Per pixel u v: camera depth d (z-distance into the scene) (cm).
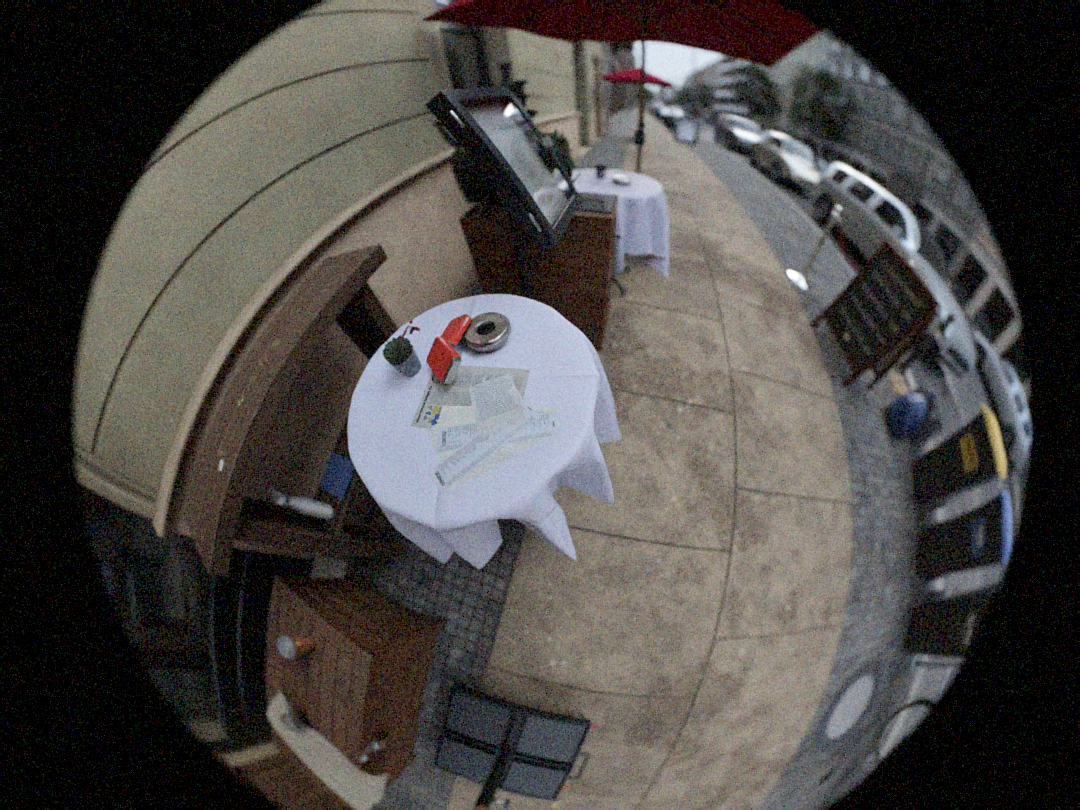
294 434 77.8
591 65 272.3
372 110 52.0
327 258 66.9
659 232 125.7
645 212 110.4
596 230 85.6
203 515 27.6
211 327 37.7
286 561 87.4
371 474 50.1
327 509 73.1
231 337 43.4
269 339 49.8
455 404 56.4
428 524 45.6
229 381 47.5
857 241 196.4
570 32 74.2
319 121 35.8
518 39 84.9
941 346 89.6
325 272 60.8
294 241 57.5
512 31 71.4
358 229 81.4
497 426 53.0
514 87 70.4
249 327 49.8
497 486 47.8
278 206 44.1
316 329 51.1
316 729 27.8
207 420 40.5
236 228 33.2
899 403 98.4
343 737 29.1
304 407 81.2
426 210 115.5
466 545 54.5
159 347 20.0
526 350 61.4
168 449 26.3
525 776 47.1
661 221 119.7
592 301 118.1
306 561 101.4
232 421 38.3
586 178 120.1
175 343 25.6
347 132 50.2
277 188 39.7
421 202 109.3
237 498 33.5
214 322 38.3
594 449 54.7
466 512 45.9
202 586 66.5
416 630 74.7
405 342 54.6
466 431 53.2
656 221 121.1
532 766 50.4
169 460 25.9
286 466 74.7
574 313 127.8
